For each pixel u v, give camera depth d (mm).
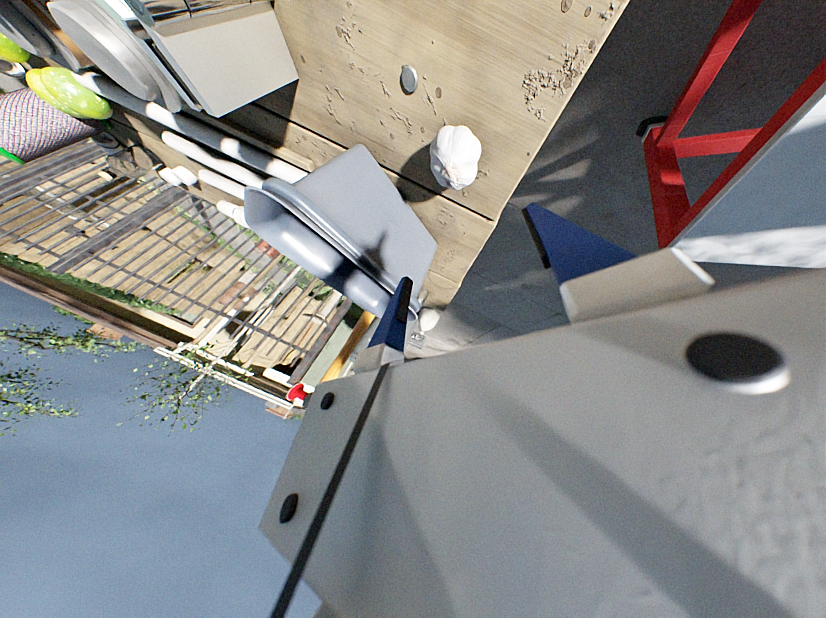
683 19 436
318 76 182
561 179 778
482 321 2206
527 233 1041
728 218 279
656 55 484
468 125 170
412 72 153
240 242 3199
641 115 570
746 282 838
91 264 2902
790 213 253
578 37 115
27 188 1724
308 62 175
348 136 220
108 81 274
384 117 190
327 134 227
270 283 5408
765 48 429
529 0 111
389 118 189
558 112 143
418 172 224
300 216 152
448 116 170
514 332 2130
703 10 420
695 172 624
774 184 238
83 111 302
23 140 316
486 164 190
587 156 690
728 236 297
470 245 291
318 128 225
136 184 2607
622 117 586
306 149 257
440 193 237
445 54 140
